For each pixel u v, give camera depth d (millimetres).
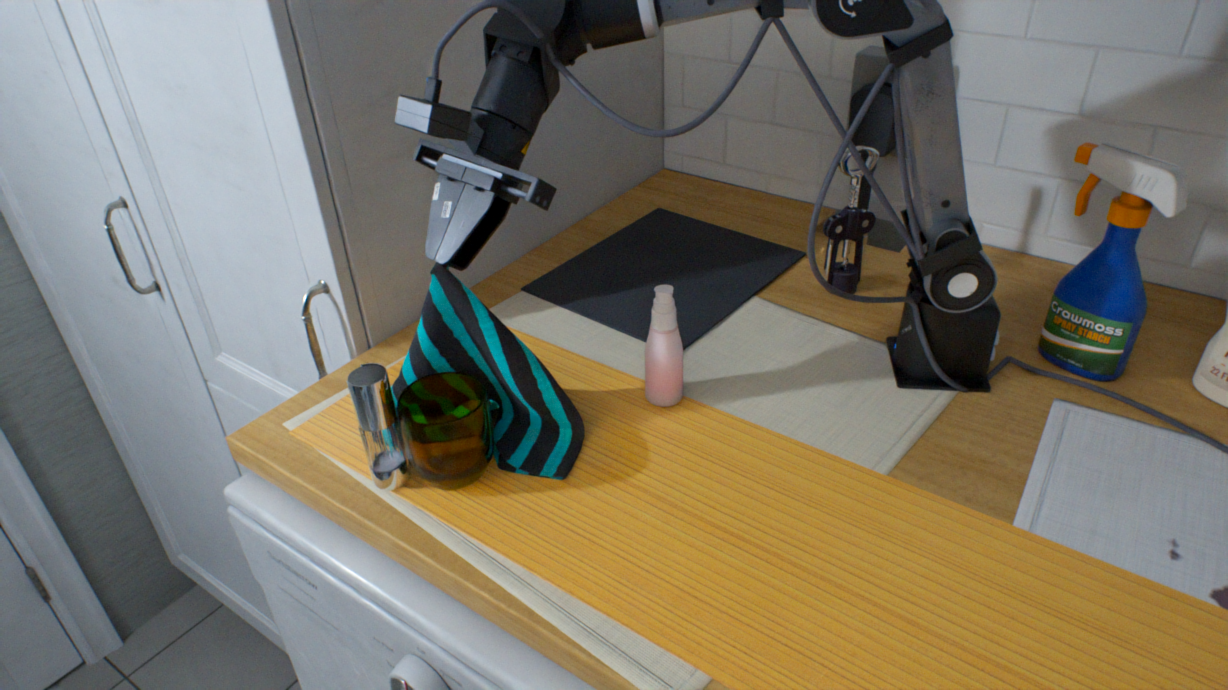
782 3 676
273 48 777
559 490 762
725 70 1219
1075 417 822
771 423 832
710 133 1284
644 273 1078
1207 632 619
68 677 1841
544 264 1117
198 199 1026
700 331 964
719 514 731
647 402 863
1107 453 779
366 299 944
